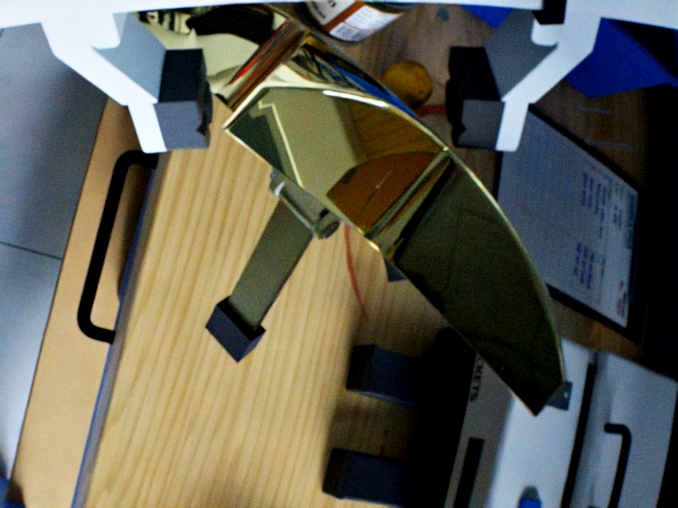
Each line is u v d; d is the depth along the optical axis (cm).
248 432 47.4
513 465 41.0
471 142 13.9
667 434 44.4
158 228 46.4
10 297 128.9
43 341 108.0
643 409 43.4
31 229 130.3
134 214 112.4
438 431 47.6
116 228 111.5
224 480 46.9
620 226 58.6
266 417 47.8
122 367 45.4
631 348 58.9
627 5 8.9
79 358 109.2
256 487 47.5
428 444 48.3
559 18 9.6
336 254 49.7
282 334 48.4
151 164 55.0
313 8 48.1
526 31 12.0
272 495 47.7
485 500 40.9
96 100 134.4
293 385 48.4
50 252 131.1
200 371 46.7
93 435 46.8
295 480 48.2
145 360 45.8
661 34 49.9
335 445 49.2
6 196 129.3
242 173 48.1
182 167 47.0
